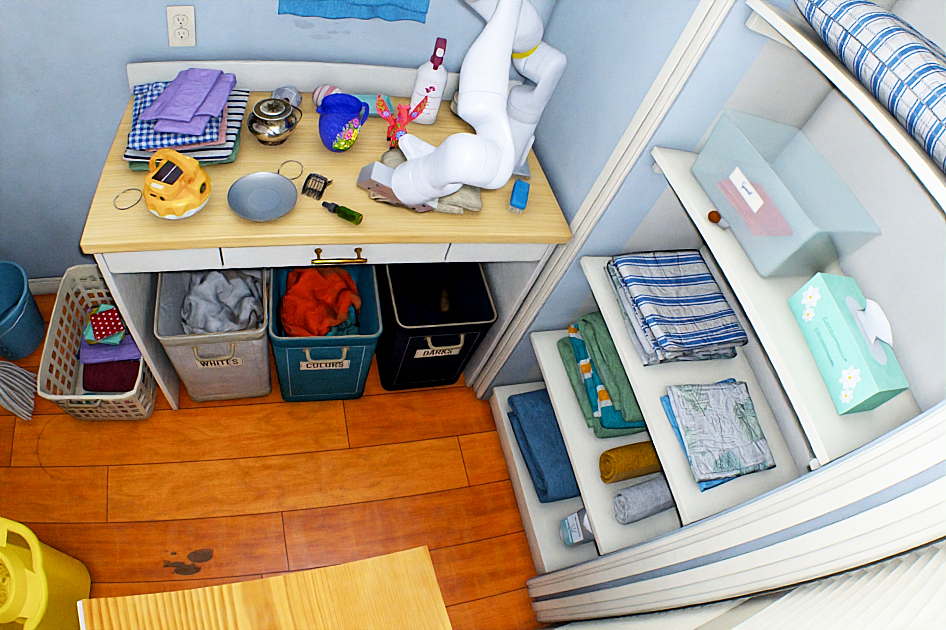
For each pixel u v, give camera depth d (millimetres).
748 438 1057
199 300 1375
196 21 1035
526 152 1263
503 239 1178
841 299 727
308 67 1211
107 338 1474
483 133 714
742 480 1008
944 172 496
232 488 1478
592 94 1140
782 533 694
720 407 1085
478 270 1696
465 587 1514
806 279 878
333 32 1181
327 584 754
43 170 1201
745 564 742
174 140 938
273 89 1234
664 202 1148
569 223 1281
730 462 1005
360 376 1629
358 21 1174
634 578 1059
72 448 1356
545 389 1846
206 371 1434
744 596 795
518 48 902
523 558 1620
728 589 775
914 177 772
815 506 623
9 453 1254
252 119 1062
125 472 1384
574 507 1651
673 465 984
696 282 1229
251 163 1073
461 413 1872
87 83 1049
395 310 1490
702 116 930
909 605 342
